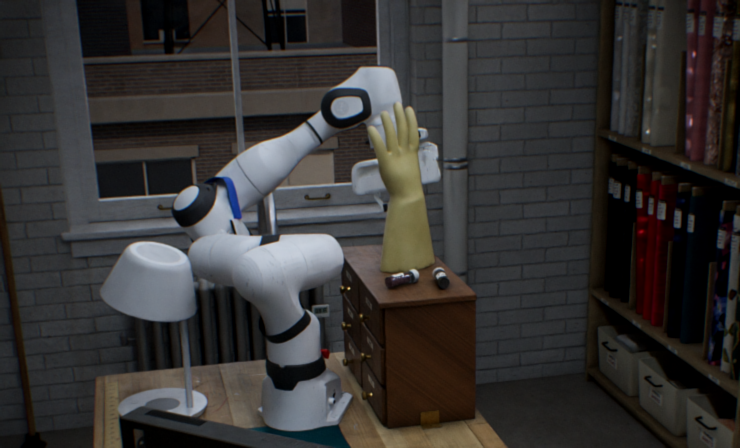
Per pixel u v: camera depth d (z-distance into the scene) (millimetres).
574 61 4627
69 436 4555
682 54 3943
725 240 3810
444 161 4546
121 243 4407
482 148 4656
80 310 4473
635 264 4532
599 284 4879
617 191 4581
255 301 2194
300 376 2283
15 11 4049
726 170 3731
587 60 4639
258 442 1620
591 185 4833
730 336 3855
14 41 4081
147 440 1699
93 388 4594
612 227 4654
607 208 4766
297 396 2299
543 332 5017
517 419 4647
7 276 4240
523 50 4558
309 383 2301
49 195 4294
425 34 4439
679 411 4247
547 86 4634
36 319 4442
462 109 4453
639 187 4397
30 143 4214
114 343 4552
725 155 3720
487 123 4625
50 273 4395
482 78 4556
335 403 2410
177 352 4382
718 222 4047
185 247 4475
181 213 2414
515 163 4714
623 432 4507
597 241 4807
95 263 4425
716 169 3789
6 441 4518
